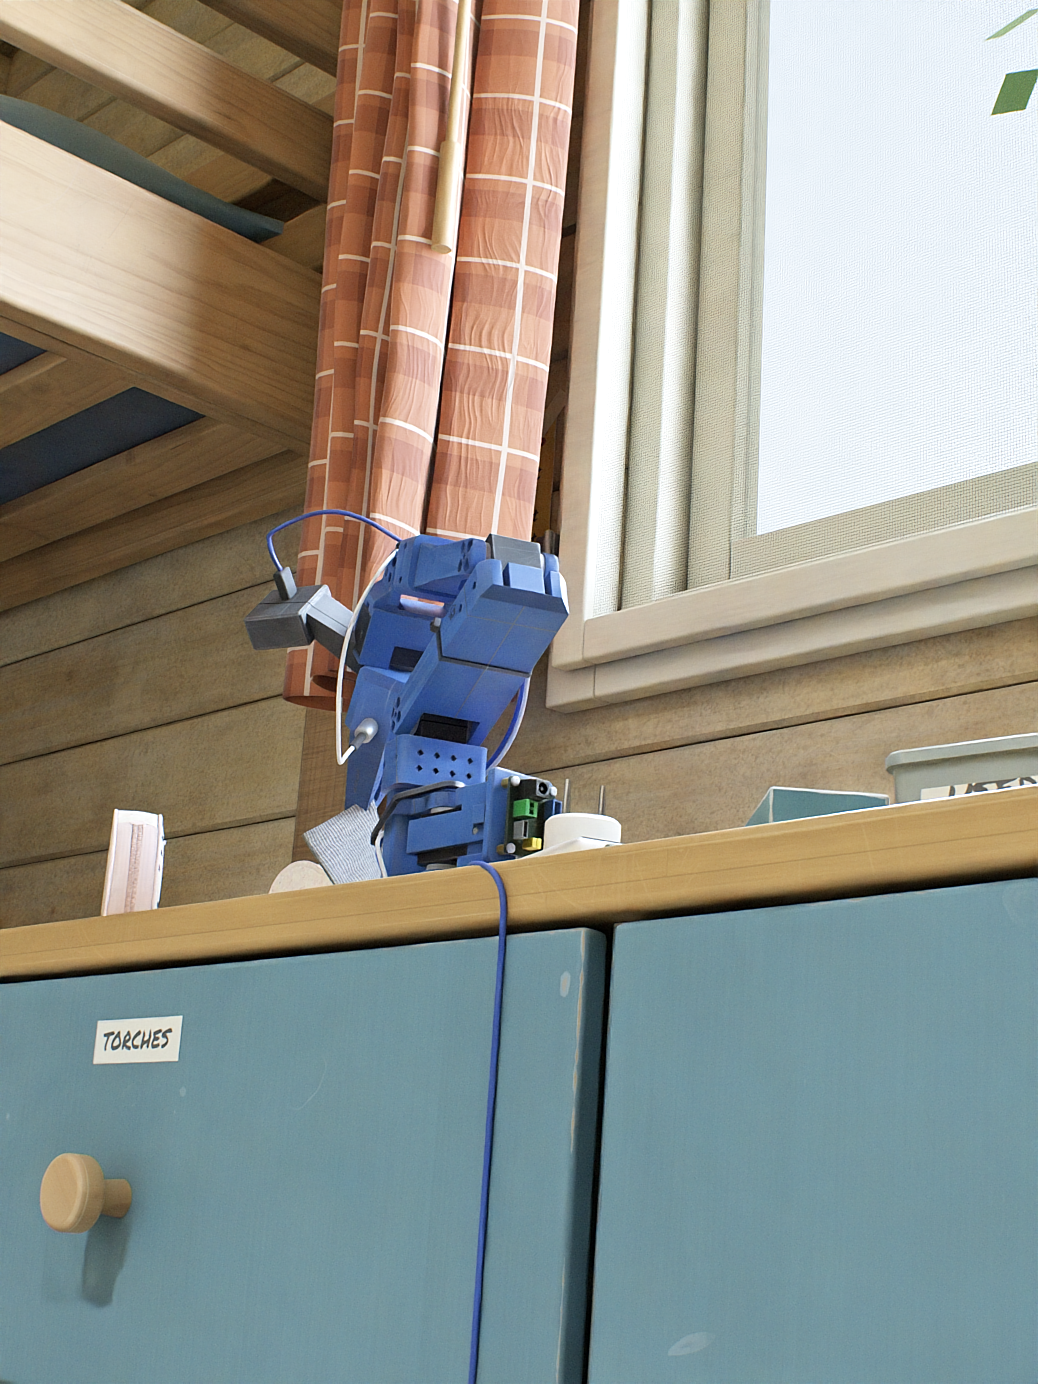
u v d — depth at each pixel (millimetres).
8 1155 1052
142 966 1024
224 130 1608
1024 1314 613
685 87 1630
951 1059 657
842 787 1317
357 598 1433
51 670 2101
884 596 1290
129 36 1551
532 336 1519
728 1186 709
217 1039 945
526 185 1550
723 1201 709
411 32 1563
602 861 794
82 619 2081
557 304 1653
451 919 849
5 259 1437
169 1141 953
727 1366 689
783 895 731
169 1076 965
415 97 1525
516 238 1534
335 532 1460
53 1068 1041
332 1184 861
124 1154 976
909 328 1330
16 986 1089
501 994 815
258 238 1775
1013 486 1322
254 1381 865
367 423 1469
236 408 1592
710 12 1664
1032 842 656
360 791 1248
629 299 1579
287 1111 895
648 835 1431
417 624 1217
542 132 1565
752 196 1593
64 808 2013
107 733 1991
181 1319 912
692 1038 738
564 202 1681
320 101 1891
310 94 2022
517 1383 756
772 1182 696
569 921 811
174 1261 927
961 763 770
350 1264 840
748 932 732
